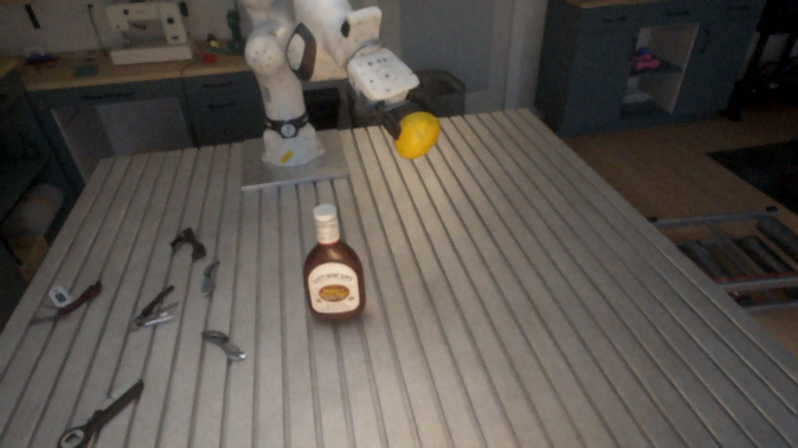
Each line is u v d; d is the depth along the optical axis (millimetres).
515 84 3513
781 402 815
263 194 1359
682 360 886
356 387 850
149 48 2558
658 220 2297
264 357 907
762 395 818
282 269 1122
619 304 990
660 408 808
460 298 1015
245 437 782
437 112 874
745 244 2349
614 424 783
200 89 2586
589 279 1062
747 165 3059
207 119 2682
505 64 3429
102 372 891
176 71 2493
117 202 1346
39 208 2426
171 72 2488
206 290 1038
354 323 968
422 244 1162
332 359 899
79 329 993
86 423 796
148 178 1446
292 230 1221
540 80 3494
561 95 3237
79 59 2689
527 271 1076
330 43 897
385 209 1284
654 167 3087
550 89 3370
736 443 753
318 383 859
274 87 1317
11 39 2733
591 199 1295
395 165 1493
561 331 938
